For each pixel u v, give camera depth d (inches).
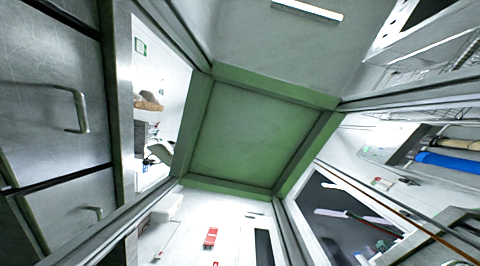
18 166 7.47
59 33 7.27
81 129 8.78
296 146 11.64
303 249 7.43
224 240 62.39
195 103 8.75
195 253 54.09
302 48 67.04
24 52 6.44
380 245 25.06
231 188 11.87
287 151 11.85
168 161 21.38
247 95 9.88
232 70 7.95
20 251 10.02
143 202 7.76
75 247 4.93
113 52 9.46
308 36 65.00
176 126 56.77
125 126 12.35
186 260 50.93
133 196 16.91
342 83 73.73
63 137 8.92
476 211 17.38
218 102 10.10
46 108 7.74
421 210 31.01
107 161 12.61
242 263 54.02
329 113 9.43
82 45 8.30
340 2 59.85
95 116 10.34
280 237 8.65
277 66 70.35
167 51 37.69
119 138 12.24
